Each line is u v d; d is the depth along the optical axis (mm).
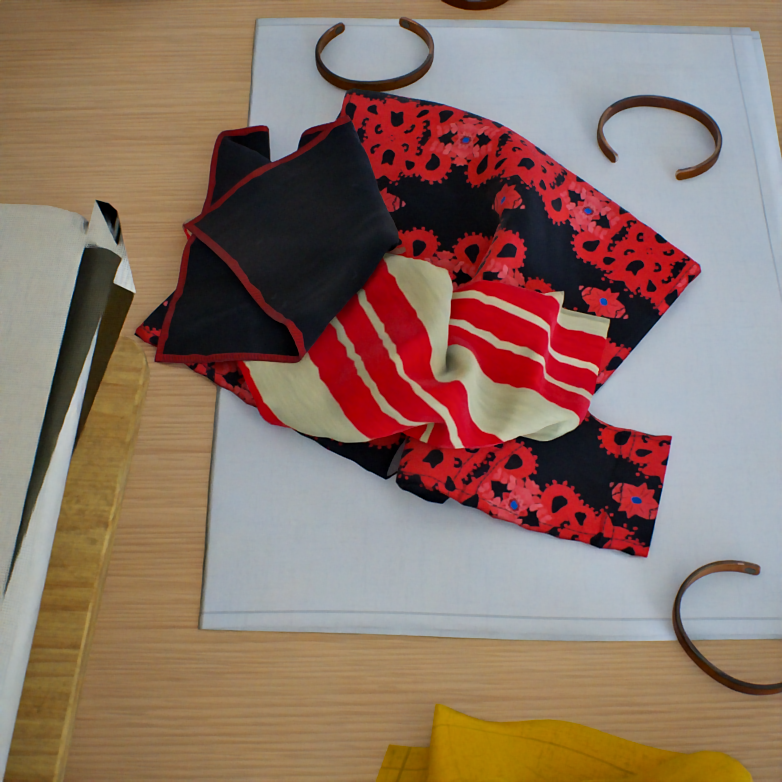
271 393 735
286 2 918
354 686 670
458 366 727
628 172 839
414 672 674
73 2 919
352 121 838
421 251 799
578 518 711
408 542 708
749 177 837
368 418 714
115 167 842
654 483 721
